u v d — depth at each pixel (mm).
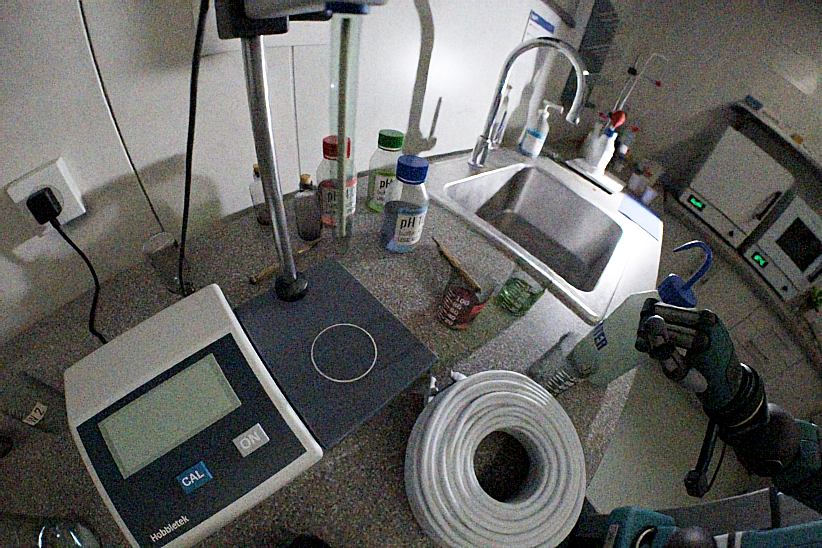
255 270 357
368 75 433
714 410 140
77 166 226
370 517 194
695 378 136
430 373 289
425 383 281
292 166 481
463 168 641
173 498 149
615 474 950
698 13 528
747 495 198
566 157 931
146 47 197
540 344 326
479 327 334
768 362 663
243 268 357
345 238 416
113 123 232
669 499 824
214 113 322
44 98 145
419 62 470
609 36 792
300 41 315
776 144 540
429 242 430
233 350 212
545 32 584
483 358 306
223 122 341
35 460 146
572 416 264
